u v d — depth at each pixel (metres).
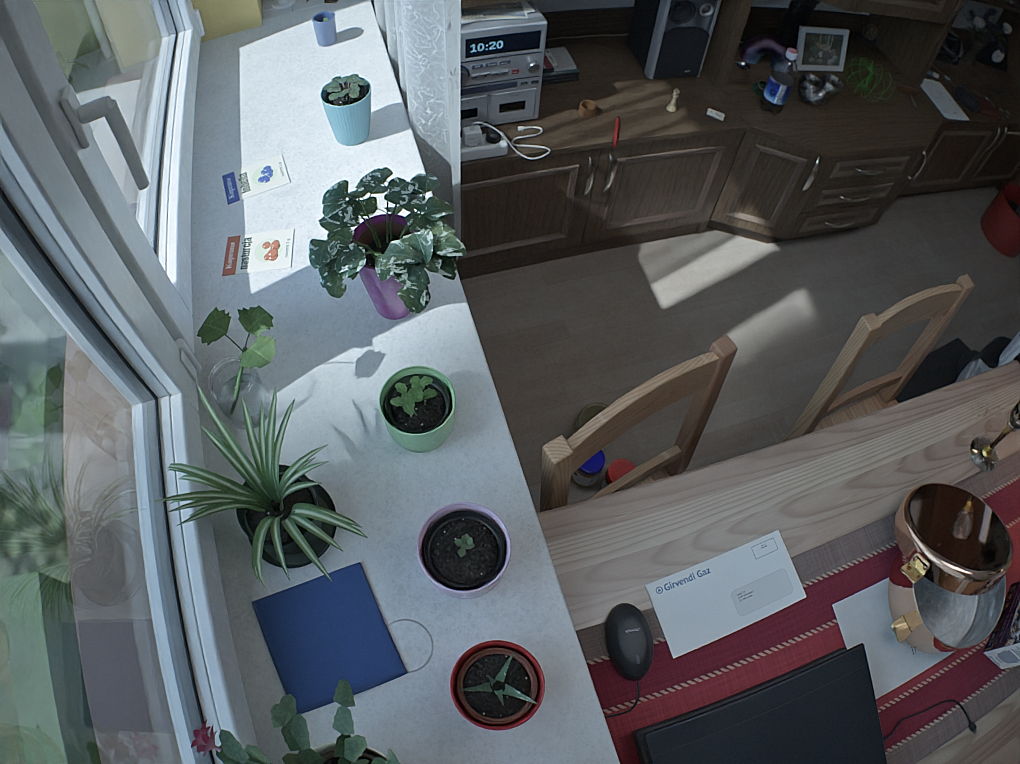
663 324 1.971
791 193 1.857
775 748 0.723
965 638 0.834
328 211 0.807
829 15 1.938
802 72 1.842
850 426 1.008
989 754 0.750
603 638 0.848
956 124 1.862
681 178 1.828
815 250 2.150
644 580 0.887
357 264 0.780
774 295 2.047
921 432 1.009
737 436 1.818
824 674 0.759
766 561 0.899
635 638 0.816
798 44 1.777
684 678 0.825
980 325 2.065
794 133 1.686
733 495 0.948
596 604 0.870
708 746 0.721
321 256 0.783
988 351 1.628
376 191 0.829
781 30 1.904
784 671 0.829
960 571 0.762
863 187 1.874
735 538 0.918
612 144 1.586
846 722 0.738
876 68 1.922
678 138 1.670
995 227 2.205
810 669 0.761
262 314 0.797
